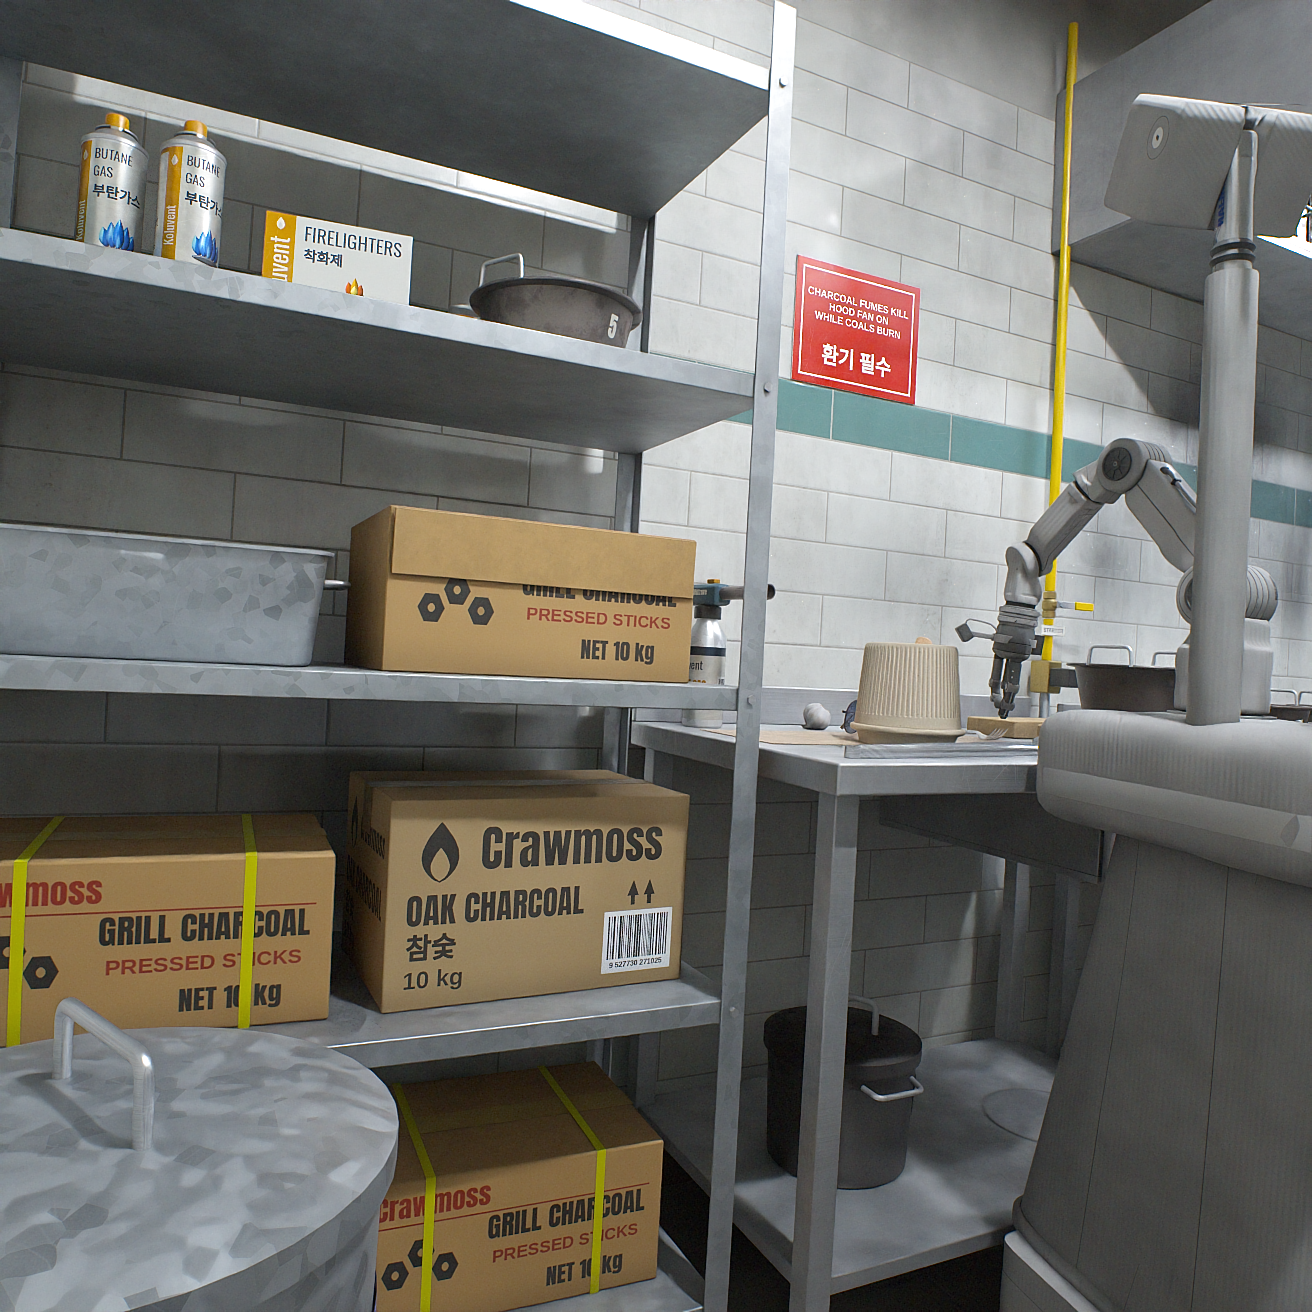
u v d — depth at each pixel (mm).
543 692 1124
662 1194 1727
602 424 1428
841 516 1893
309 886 1086
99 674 927
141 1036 638
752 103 1270
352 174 1482
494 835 1182
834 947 1182
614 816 1258
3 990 965
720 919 1791
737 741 1232
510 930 1193
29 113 1294
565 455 1642
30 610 969
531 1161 1214
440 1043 1078
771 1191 1391
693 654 1603
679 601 1274
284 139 1438
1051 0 2119
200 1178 472
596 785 1353
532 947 1208
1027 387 2102
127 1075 567
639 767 1713
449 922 1158
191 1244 429
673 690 1197
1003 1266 1254
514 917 1195
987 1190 1420
